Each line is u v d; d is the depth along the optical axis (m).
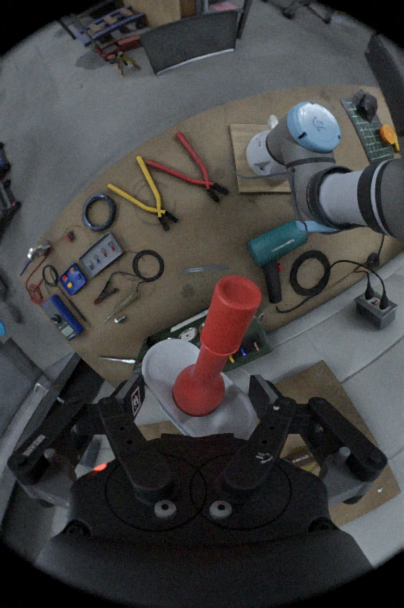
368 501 0.087
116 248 0.432
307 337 0.473
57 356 1.764
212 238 0.437
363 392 0.261
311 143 0.172
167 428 0.419
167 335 0.490
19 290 1.366
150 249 0.442
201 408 0.099
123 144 0.942
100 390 0.793
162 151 0.337
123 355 0.589
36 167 0.887
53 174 0.955
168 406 0.114
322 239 0.441
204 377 0.079
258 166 0.335
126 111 0.813
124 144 0.943
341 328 0.423
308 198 0.207
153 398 0.581
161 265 0.459
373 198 0.095
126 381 0.115
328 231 0.242
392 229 0.092
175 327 0.505
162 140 0.324
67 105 0.671
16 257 1.212
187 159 0.350
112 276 0.466
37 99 0.526
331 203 0.172
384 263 0.481
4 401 1.129
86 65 0.472
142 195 0.382
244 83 0.736
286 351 0.477
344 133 0.294
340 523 0.082
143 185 0.371
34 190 0.978
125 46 0.403
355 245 0.447
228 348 0.055
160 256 0.449
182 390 0.099
